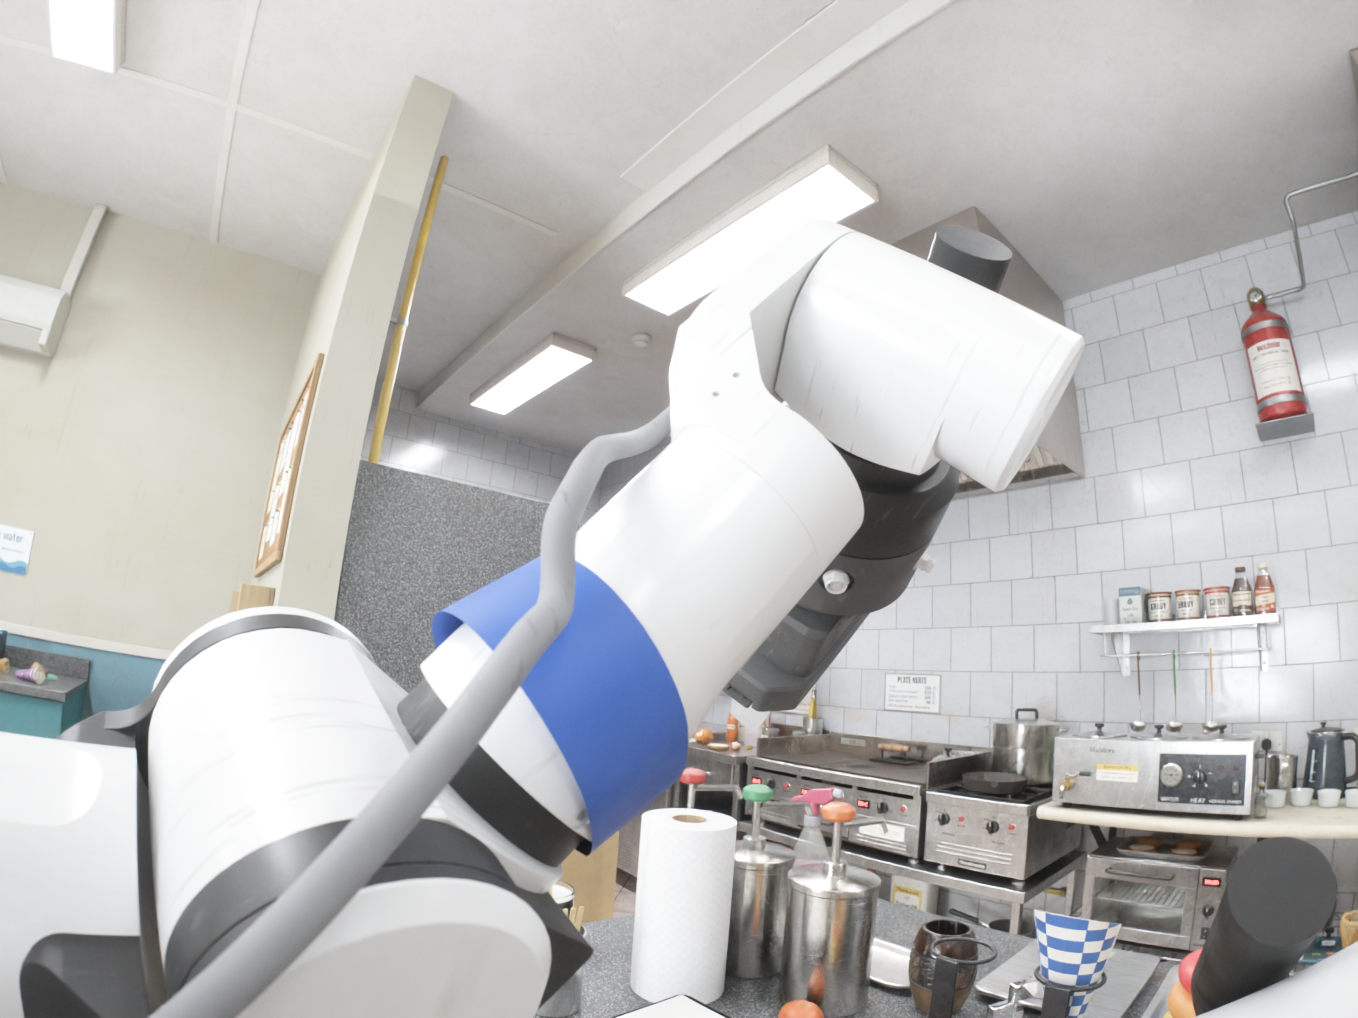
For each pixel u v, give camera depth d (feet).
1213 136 5.311
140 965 0.284
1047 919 1.640
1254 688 6.036
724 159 7.065
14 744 0.346
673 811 2.772
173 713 0.457
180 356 8.924
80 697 7.122
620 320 10.962
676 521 0.584
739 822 9.251
